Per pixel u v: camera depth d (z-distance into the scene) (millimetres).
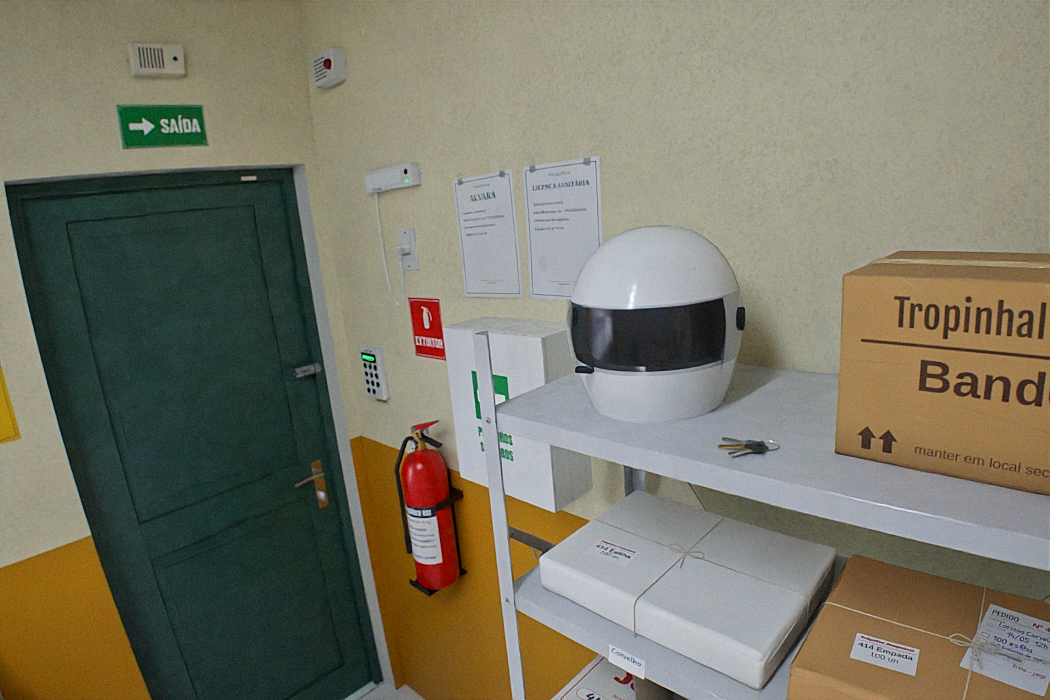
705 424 742
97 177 1501
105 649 1529
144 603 1709
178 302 1729
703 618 750
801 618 753
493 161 1339
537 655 1666
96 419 1581
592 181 1162
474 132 1360
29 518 1377
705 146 985
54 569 1426
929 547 865
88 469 1573
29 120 1293
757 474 595
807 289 921
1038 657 573
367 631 2320
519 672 975
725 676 721
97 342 1576
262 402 1957
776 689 687
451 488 1764
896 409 562
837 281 886
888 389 564
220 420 1858
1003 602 680
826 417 723
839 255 875
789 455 630
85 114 1386
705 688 706
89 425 1568
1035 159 663
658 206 1074
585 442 751
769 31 863
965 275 510
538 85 1200
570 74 1139
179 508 1784
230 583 1923
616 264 739
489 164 1350
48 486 1408
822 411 745
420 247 1606
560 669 1606
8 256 1299
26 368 1353
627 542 947
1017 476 490
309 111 1842
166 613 1761
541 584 943
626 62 1049
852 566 813
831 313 903
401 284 1711
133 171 1503
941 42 706
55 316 1481
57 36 1306
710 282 724
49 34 1292
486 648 1852
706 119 971
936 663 609
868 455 592
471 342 1325
